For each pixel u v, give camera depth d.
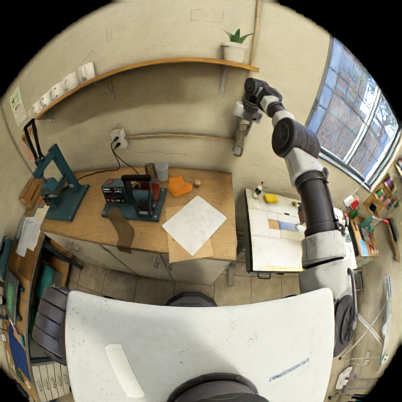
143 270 1.109
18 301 0.471
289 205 0.938
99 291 1.310
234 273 1.473
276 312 0.088
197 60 0.264
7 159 0.399
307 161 0.191
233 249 0.708
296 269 0.723
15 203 0.688
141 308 0.090
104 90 0.460
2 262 0.395
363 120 0.257
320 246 0.161
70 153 0.806
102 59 0.281
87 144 0.768
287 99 0.446
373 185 0.572
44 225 0.725
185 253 0.687
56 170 0.936
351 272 0.113
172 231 0.736
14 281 0.449
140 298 1.323
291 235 0.825
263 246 0.785
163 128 0.721
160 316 0.087
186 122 0.684
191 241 0.715
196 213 0.789
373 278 0.888
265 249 0.777
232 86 0.473
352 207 0.723
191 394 0.053
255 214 0.882
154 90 0.515
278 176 0.909
